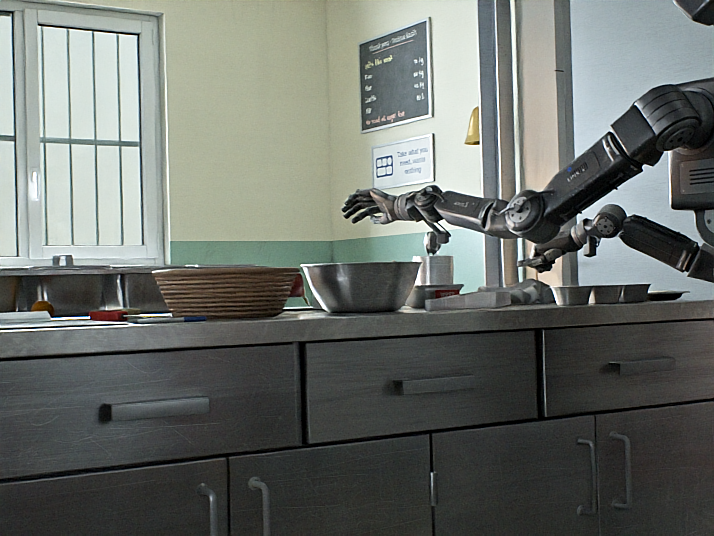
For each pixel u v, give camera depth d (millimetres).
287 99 6019
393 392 2017
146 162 5637
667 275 3981
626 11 4126
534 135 3043
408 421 2033
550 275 2996
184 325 1792
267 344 2005
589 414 2284
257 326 1861
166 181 5661
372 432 1991
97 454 1722
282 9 6019
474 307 2210
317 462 1927
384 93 5669
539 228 2158
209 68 5780
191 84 5723
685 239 2462
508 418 2157
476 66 5059
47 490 1678
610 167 2057
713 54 3802
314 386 1930
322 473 1931
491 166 3162
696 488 2428
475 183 5076
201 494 1810
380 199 2493
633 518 2325
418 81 5418
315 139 6105
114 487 1733
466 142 4802
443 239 2487
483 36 3160
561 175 2138
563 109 2979
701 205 2073
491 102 3169
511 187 3096
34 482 1668
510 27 3111
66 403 1699
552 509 2207
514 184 3102
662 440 2377
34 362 1675
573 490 2238
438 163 5311
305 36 6091
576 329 2258
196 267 2319
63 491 1691
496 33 3084
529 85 3057
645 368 2314
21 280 2160
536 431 2191
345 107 6010
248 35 5906
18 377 1662
